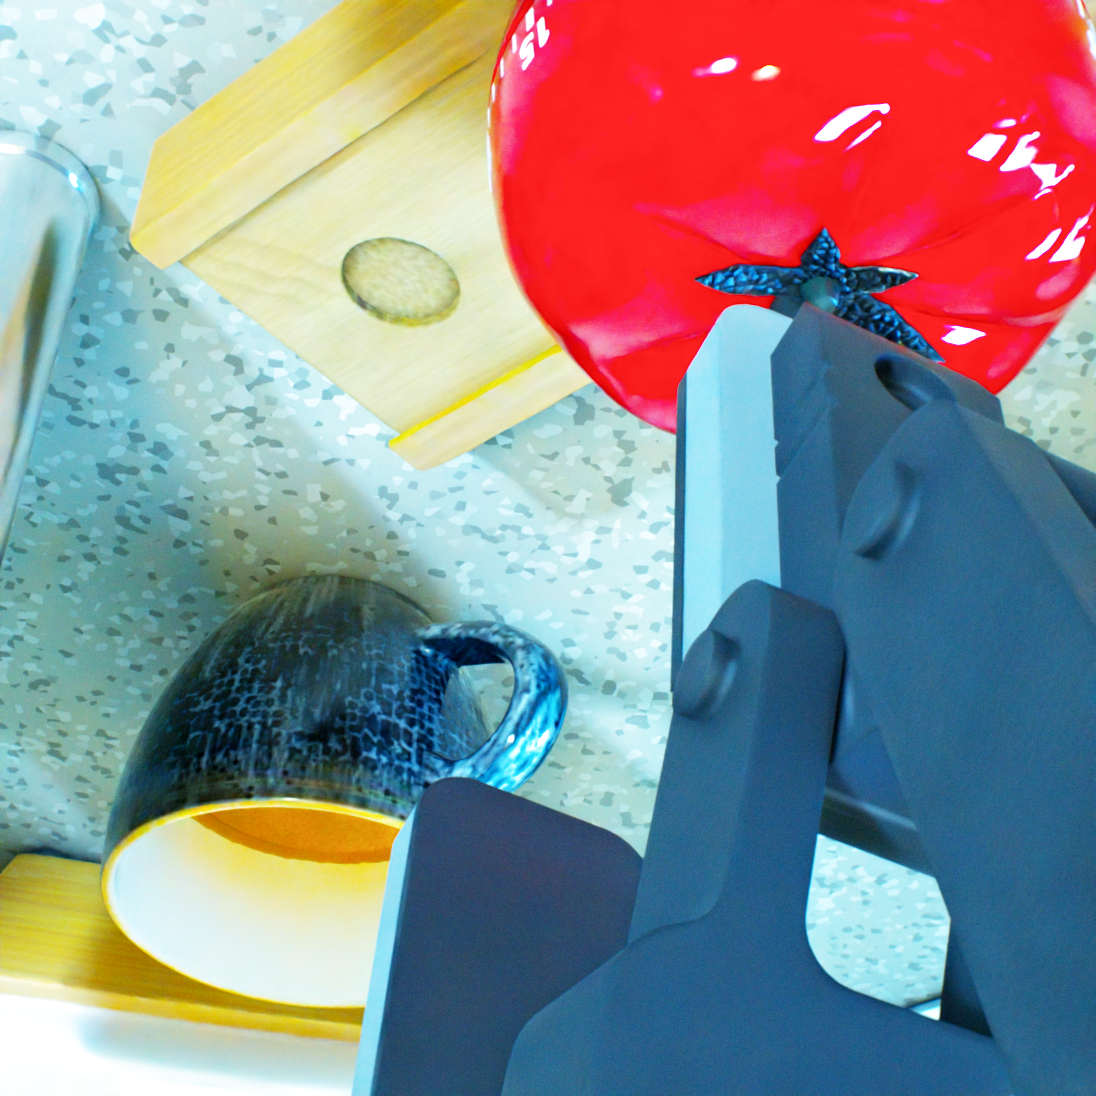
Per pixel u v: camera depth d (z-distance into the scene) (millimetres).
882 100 183
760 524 130
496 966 167
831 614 113
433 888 171
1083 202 193
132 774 319
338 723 309
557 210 197
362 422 318
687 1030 96
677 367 209
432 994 162
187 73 269
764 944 100
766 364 145
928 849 81
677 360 209
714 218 191
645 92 186
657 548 336
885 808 110
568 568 341
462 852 175
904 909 417
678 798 112
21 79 272
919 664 89
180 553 344
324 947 354
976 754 81
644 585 343
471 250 265
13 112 276
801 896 102
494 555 340
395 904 172
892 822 111
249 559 344
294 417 318
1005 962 72
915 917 419
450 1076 157
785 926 101
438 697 323
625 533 334
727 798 105
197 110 273
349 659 320
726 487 131
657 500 327
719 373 141
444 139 251
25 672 373
